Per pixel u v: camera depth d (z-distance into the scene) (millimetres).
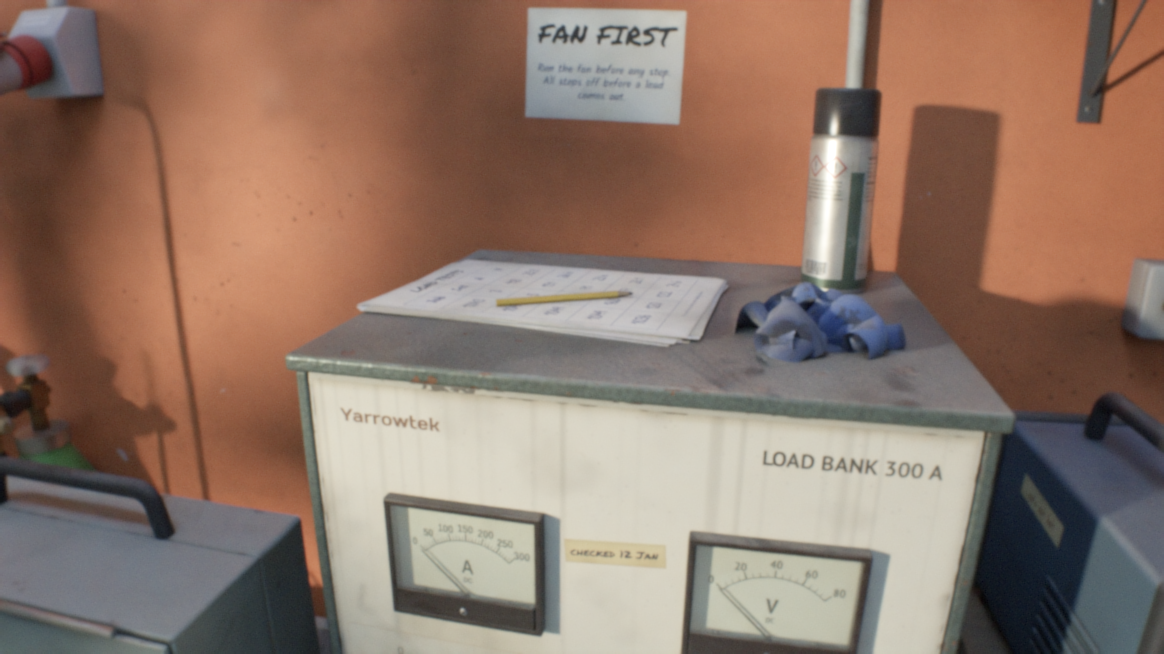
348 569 599
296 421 1122
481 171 953
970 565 482
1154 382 835
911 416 459
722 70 856
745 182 884
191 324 1120
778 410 477
